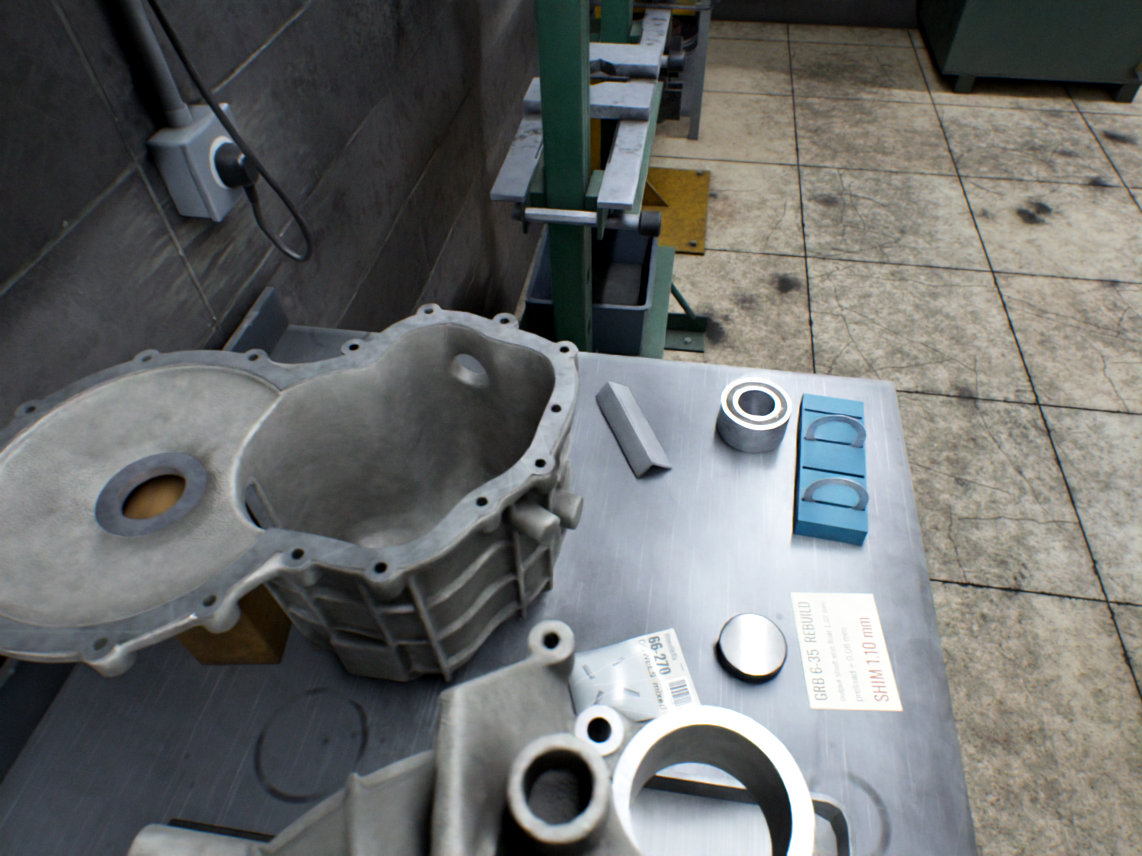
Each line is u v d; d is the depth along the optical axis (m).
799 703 0.617
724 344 2.231
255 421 0.552
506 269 2.169
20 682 0.589
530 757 0.280
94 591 0.460
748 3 3.820
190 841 0.360
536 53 2.267
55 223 0.606
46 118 0.587
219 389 0.571
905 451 0.795
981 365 2.160
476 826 0.274
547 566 0.621
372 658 0.560
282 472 0.590
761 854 0.541
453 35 1.509
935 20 3.409
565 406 0.540
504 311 2.198
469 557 0.516
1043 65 3.153
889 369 2.153
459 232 1.684
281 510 0.598
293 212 0.769
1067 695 1.519
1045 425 2.009
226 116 0.687
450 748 0.288
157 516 0.503
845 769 0.583
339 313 1.130
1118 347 2.205
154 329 0.734
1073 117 3.155
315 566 0.458
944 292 2.384
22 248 0.578
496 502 0.484
